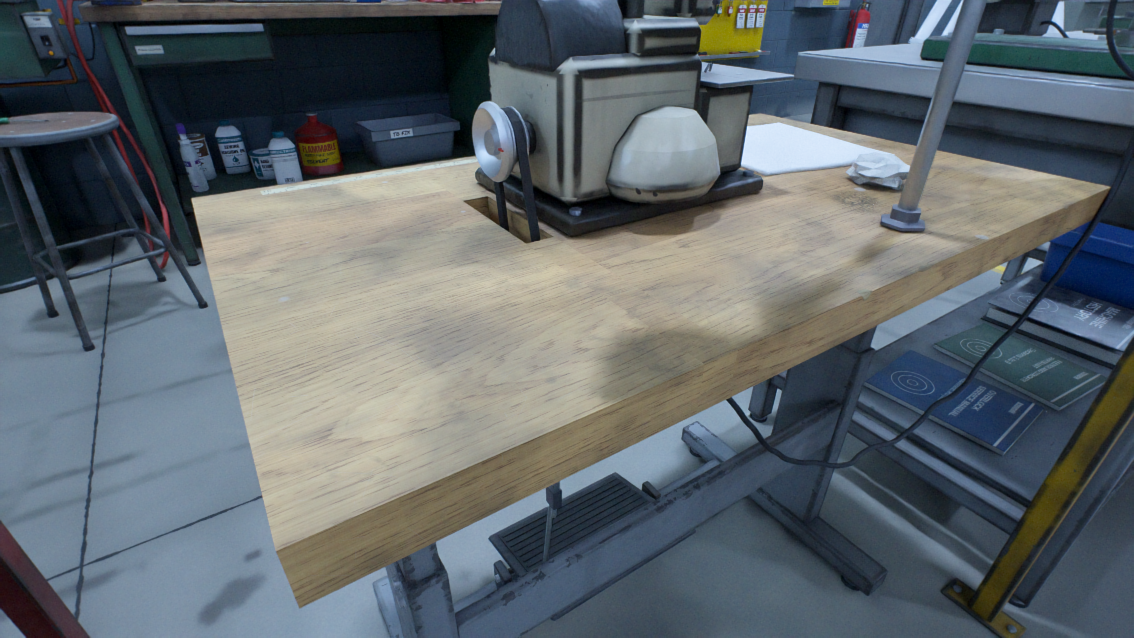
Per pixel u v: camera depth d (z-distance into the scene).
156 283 2.084
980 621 0.988
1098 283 1.614
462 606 0.956
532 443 0.290
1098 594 1.039
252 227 0.537
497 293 0.425
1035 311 1.462
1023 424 1.141
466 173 0.697
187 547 1.110
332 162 2.630
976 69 0.830
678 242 0.513
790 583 1.053
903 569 1.080
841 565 1.040
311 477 0.265
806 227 0.548
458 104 3.033
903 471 1.300
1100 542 1.137
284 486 0.260
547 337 0.372
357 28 2.748
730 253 0.493
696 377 0.349
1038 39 0.884
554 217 0.530
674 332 0.379
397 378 0.332
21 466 1.292
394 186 0.649
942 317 1.535
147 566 1.073
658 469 1.299
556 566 0.675
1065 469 0.819
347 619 0.986
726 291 0.431
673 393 0.342
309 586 0.249
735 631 0.973
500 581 0.952
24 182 1.508
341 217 0.561
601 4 0.483
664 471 1.294
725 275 0.455
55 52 1.813
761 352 0.380
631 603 1.016
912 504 1.217
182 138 2.324
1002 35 0.957
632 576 1.063
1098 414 0.767
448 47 2.938
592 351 0.359
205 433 1.391
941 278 0.500
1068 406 1.210
